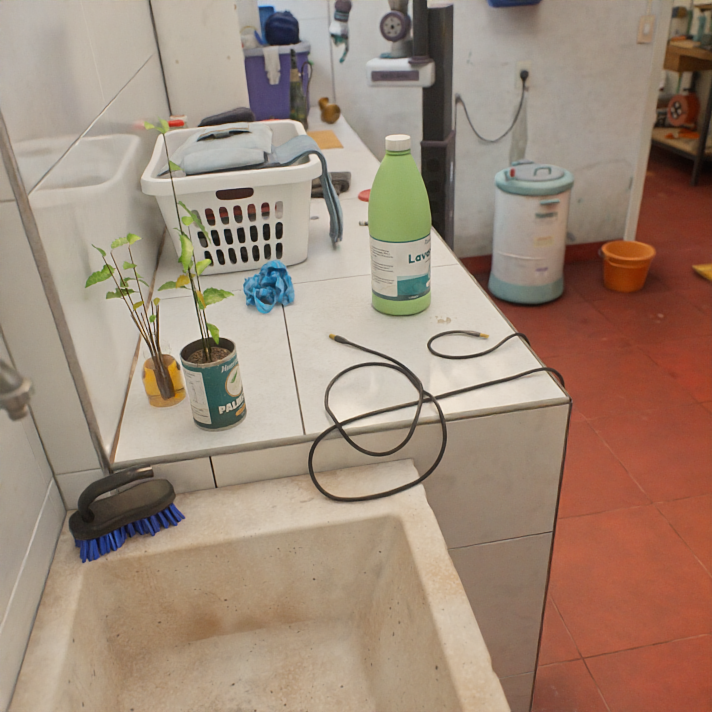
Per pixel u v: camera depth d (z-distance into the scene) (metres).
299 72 2.740
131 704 0.845
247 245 1.382
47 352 0.782
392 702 0.768
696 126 5.147
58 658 0.701
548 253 3.130
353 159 2.185
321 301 1.273
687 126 5.241
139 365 1.101
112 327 0.997
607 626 1.696
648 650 1.632
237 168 1.359
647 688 1.549
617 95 3.262
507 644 1.209
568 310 3.198
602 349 2.869
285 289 1.287
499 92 3.160
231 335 1.174
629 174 3.479
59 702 0.672
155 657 0.895
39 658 0.702
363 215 1.694
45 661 0.699
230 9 2.033
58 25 0.918
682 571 1.832
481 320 1.171
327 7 2.861
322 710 0.829
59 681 0.683
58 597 0.771
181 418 0.963
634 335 2.958
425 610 0.742
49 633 0.729
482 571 1.100
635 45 3.158
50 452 0.850
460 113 3.178
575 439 2.352
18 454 0.765
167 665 0.892
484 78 3.117
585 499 2.092
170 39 2.046
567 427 0.975
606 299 3.276
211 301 0.865
